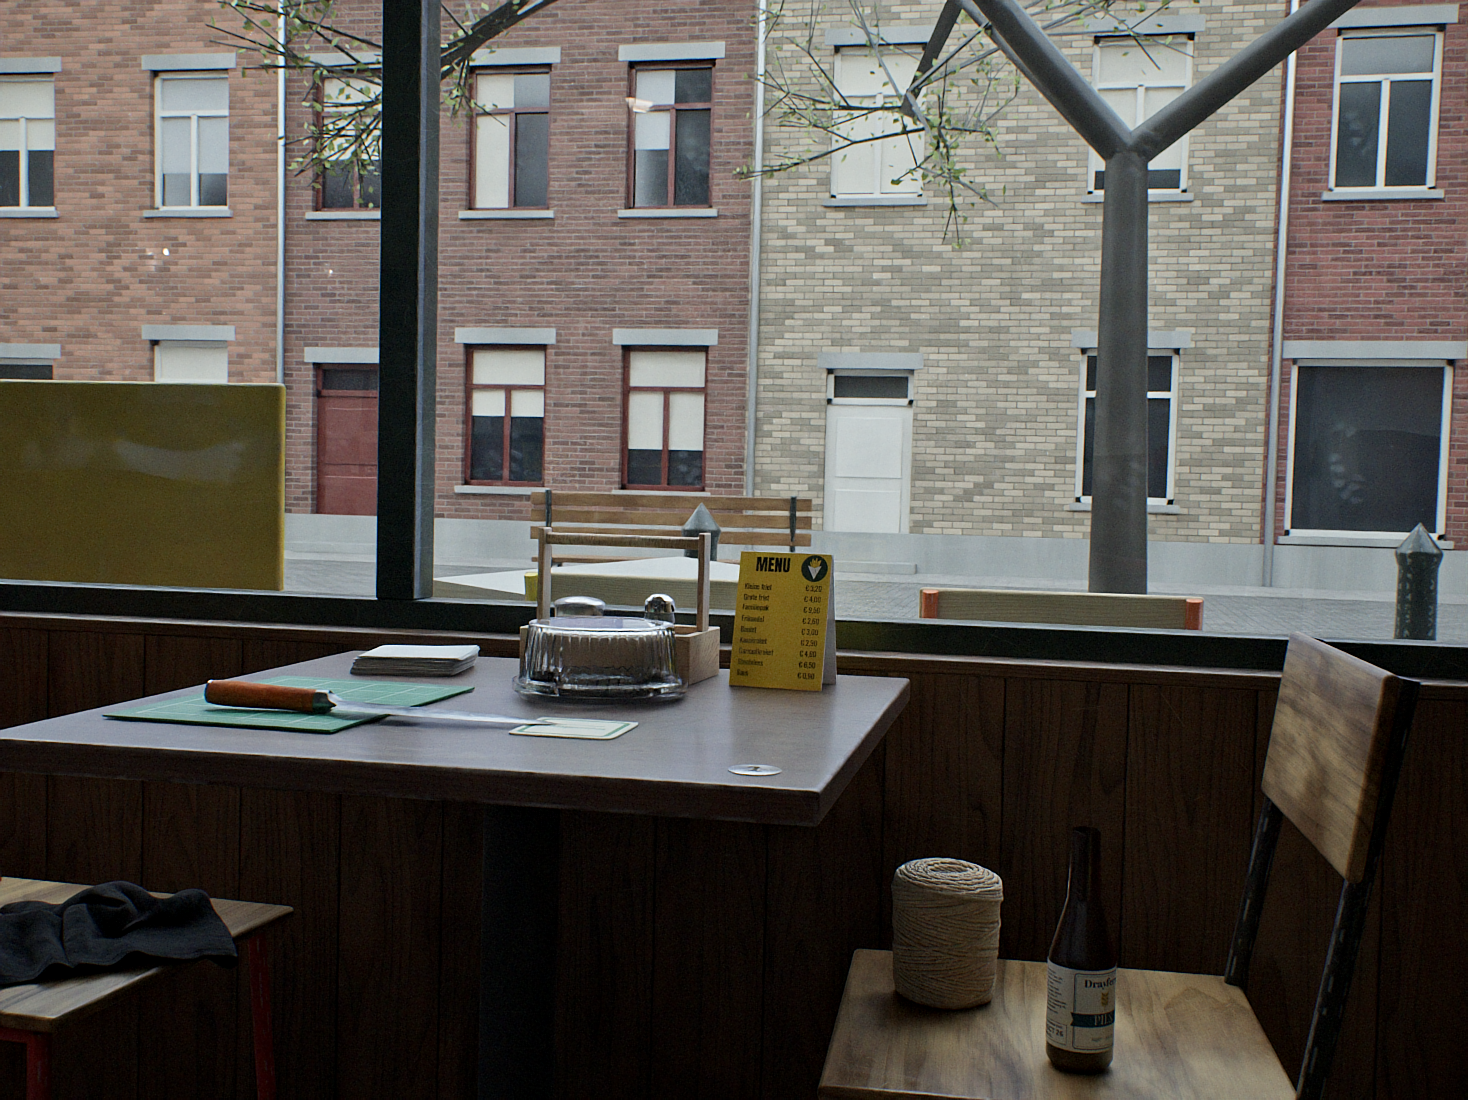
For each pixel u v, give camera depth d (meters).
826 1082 1.318
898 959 1.532
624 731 1.369
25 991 1.503
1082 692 1.831
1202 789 1.808
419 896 2.014
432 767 1.199
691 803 1.157
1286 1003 1.800
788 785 1.153
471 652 1.800
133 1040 2.107
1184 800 1.813
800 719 1.478
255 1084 2.073
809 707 1.559
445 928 2.008
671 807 1.161
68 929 1.602
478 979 2.002
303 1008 2.054
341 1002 2.043
